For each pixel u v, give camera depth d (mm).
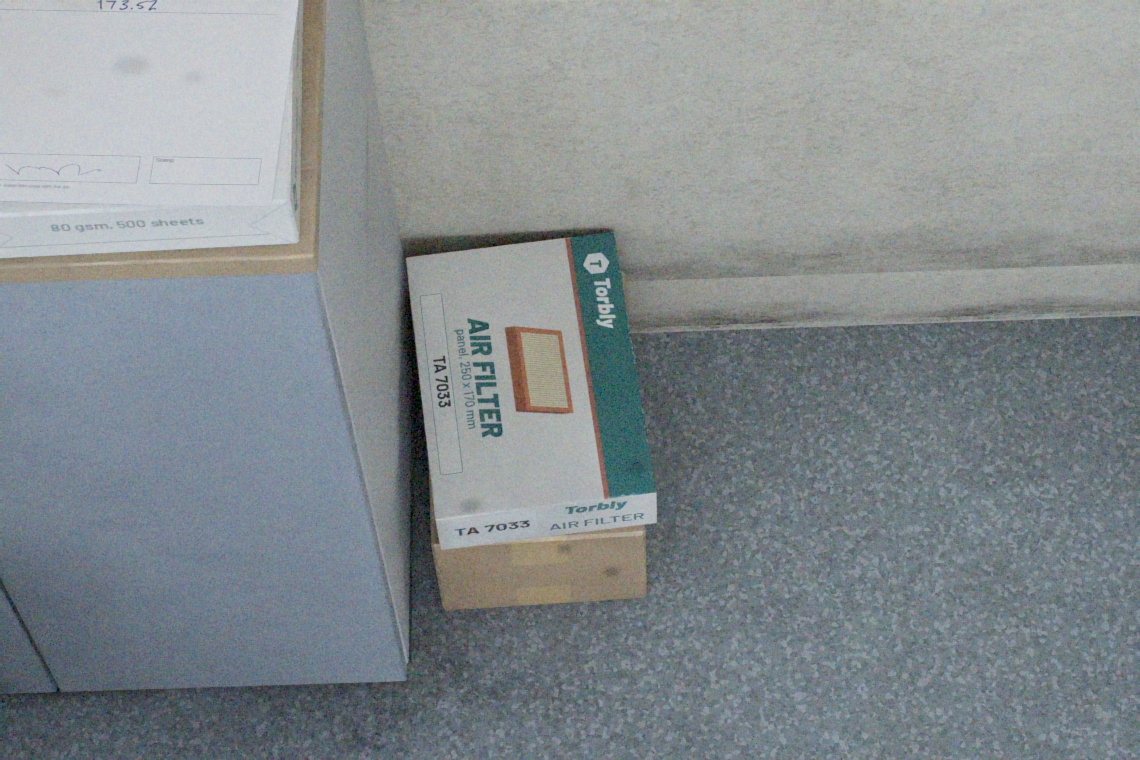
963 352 2572
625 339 2360
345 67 1985
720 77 2225
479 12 2140
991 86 2244
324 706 2409
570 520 2309
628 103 2255
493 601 2438
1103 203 2407
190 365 1836
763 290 2530
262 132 1692
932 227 2438
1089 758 2358
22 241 1695
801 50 2194
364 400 2040
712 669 2414
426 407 2332
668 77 2223
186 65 1721
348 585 2158
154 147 1689
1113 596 2436
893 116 2280
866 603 2442
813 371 2568
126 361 1829
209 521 2050
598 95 2244
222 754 2389
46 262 1711
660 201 2390
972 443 2522
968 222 2431
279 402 1885
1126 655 2406
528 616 2447
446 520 2279
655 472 2518
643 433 2311
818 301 2550
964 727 2377
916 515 2485
